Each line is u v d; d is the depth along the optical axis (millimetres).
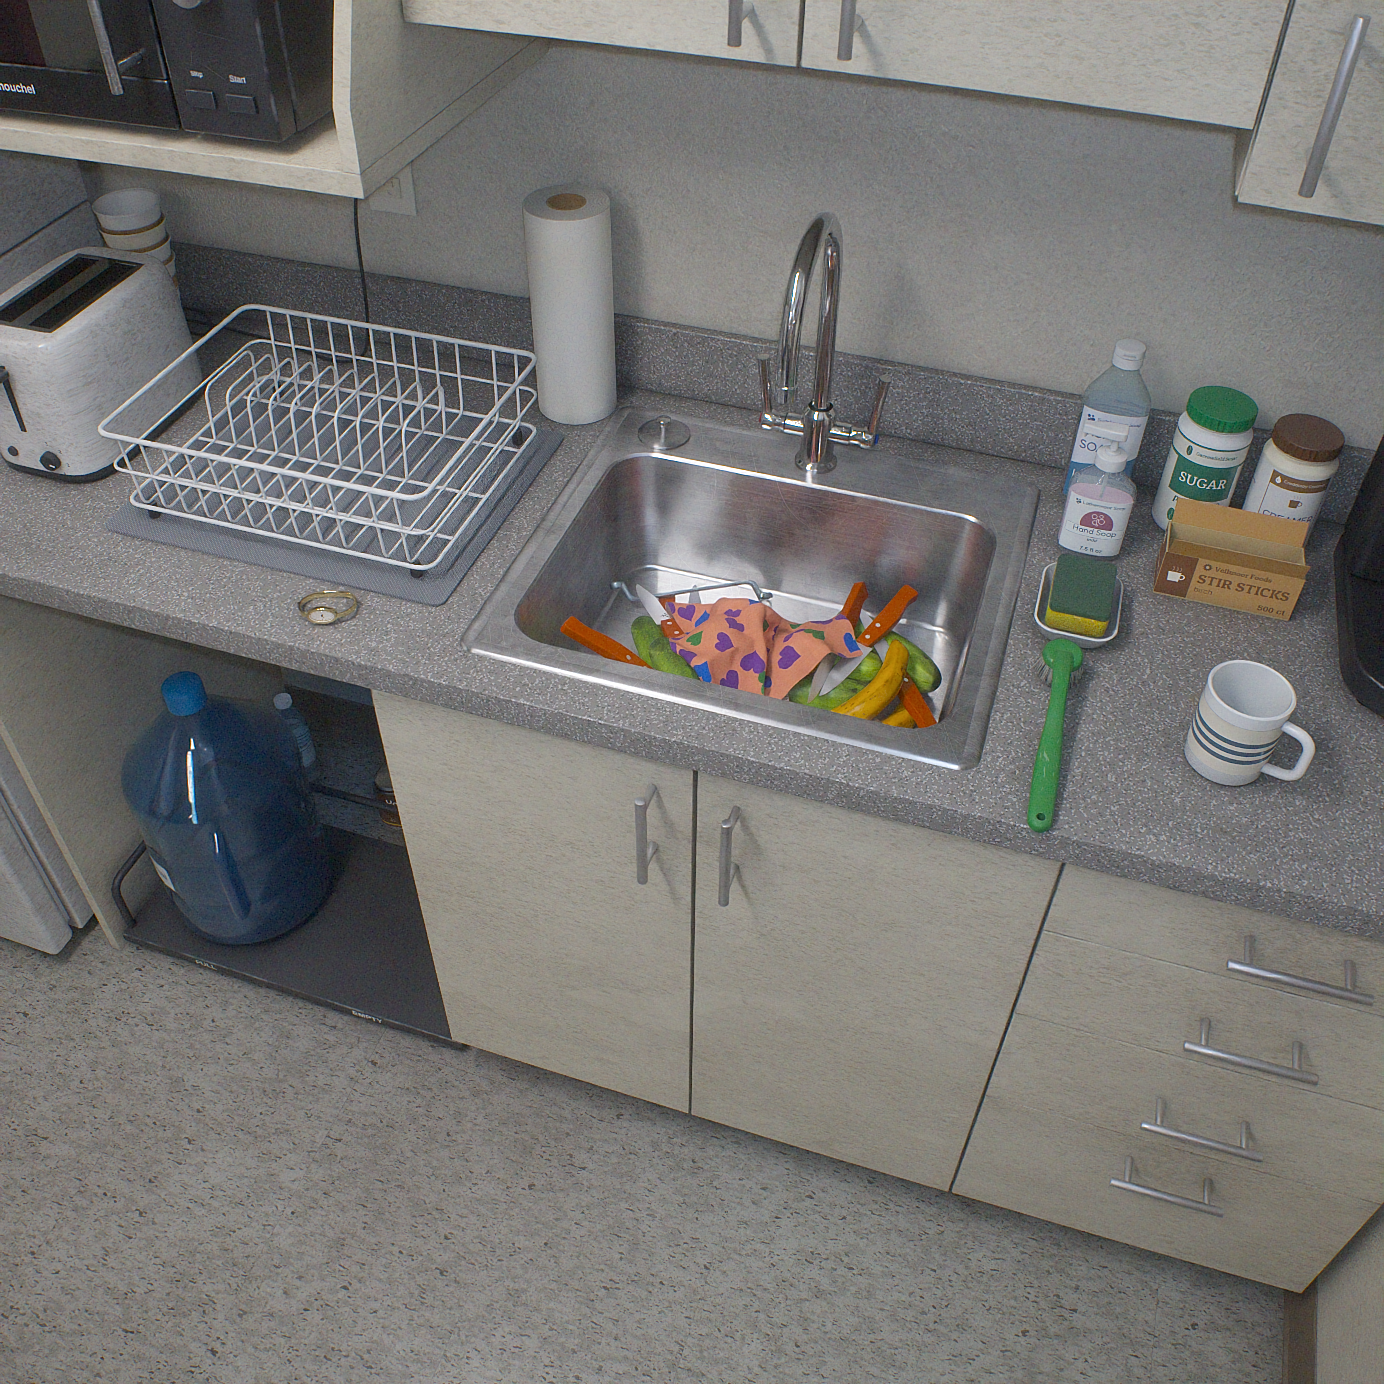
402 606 1423
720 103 1474
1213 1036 1370
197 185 1775
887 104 1416
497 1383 1684
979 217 1468
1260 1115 1438
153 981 2121
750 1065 1712
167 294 1616
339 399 1640
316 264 1796
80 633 1892
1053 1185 1679
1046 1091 1537
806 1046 1636
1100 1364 1707
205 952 2117
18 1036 2041
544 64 1507
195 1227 1826
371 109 1165
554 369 1635
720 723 1301
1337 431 1432
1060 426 1590
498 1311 1752
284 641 1380
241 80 1155
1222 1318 1750
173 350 1646
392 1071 2012
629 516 1687
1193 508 1444
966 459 1642
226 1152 1909
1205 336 1476
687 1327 1740
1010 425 1611
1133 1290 1779
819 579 1677
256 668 2379
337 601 1428
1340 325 1418
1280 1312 1755
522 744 1406
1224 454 1440
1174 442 1482
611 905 1560
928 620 1663
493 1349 1715
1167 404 1547
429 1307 1753
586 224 1504
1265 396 1501
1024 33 1021
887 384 1516
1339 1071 1344
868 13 1049
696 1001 1646
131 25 1151
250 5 1103
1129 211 1410
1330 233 1356
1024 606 1437
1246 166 1045
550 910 1611
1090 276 1473
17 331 1479
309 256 1798
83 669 1916
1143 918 1280
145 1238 1812
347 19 1101
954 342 1582
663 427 1654
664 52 1454
